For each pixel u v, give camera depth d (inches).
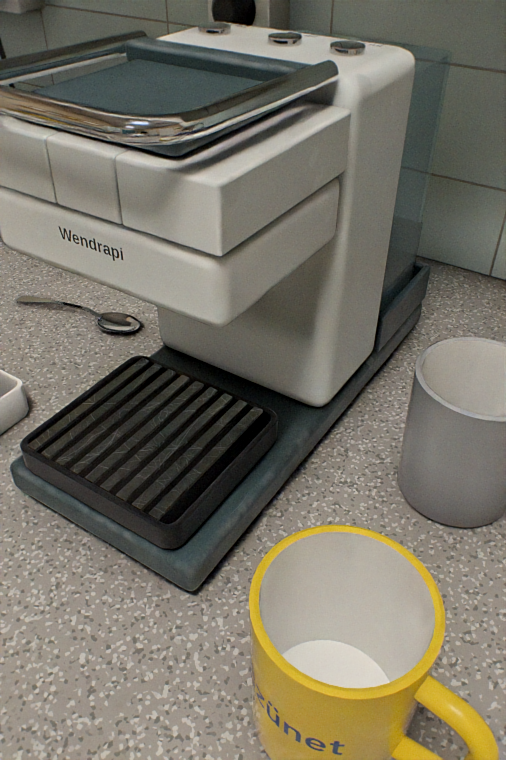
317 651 13.73
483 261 26.16
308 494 17.39
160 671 13.62
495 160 23.88
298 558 11.99
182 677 13.52
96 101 11.69
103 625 14.42
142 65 13.67
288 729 10.83
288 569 12.00
